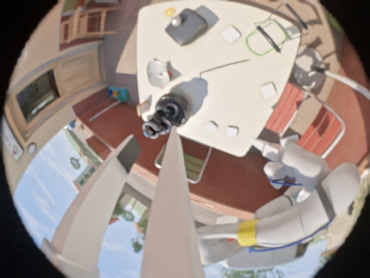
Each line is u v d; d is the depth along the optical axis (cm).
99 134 124.4
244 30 26.6
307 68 50.0
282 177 19.1
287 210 11.0
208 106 55.4
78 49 83.9
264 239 10.0
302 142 48.7
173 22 25.5
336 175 5.0
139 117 164.4
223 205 88.1
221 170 119.2
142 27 37.2
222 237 16.3
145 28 37.4
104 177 5.0
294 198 26.0
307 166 12.0
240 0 41.8
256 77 37.2
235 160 132.7
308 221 6.0
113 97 196.9
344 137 28.0
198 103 56.5
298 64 54.3
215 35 32.5
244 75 39.0
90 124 134.0
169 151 5.8
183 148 134.3
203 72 44.9
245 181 111.6
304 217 7.0
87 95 145.7
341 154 29.3
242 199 95.2
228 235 15.1
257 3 36.9
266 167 19.6
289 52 23.3
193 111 60.8
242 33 27.9
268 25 20.5
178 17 24.0
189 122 66.8
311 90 63.8
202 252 15.6
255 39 27.3
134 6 66.8
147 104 68.2
